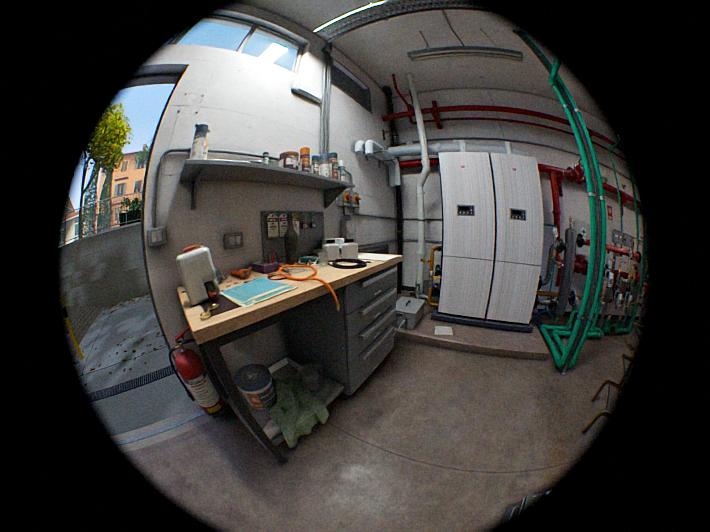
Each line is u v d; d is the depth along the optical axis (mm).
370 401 1070
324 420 811
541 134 1164
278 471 490
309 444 712
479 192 1463
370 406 1024
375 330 1186
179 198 594
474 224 1569
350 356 966
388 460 602
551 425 355
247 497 258
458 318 1807
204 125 452
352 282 918
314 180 1122
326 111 1271
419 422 840
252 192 957
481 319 1703
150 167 398
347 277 814
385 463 585
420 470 501
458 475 396
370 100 1860
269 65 687
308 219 1352
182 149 507
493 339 1409
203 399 576
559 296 1196
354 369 1019
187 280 421
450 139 2093
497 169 1284
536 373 875
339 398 1105
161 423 428
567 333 1037
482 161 1351
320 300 746
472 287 1693
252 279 782
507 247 1409
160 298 559
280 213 1142
